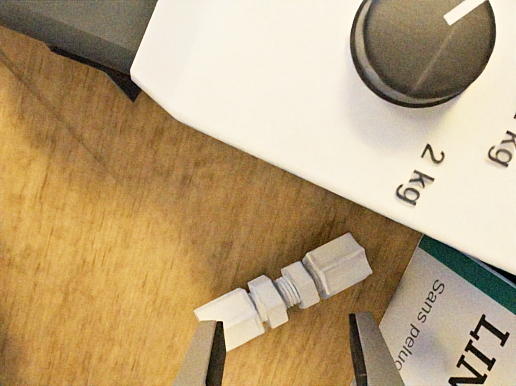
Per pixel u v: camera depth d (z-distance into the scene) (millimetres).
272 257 235
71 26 117
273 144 95
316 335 257
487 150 92
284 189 227
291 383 261
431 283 249
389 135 93
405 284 261
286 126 94
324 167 95
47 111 185
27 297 203
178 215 214
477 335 225
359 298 259
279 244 234
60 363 216
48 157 190
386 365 170
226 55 94
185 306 228
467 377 225
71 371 219
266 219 228
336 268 227
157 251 216
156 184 207
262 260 234
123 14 120
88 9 117
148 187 206
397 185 94
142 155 202
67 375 219
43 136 188
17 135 185
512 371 210
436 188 93
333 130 94
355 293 257
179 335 231
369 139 93
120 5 119
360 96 92
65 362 217
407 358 250
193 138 206
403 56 77
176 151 206
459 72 76
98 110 191
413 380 245
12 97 180
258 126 95
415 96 77
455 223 94
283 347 252
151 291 220
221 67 94
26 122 184
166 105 99
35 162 189
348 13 91
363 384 171
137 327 223
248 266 232
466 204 93
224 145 212
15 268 198
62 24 116
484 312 225
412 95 77
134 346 225
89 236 204
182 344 233
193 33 97
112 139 196
